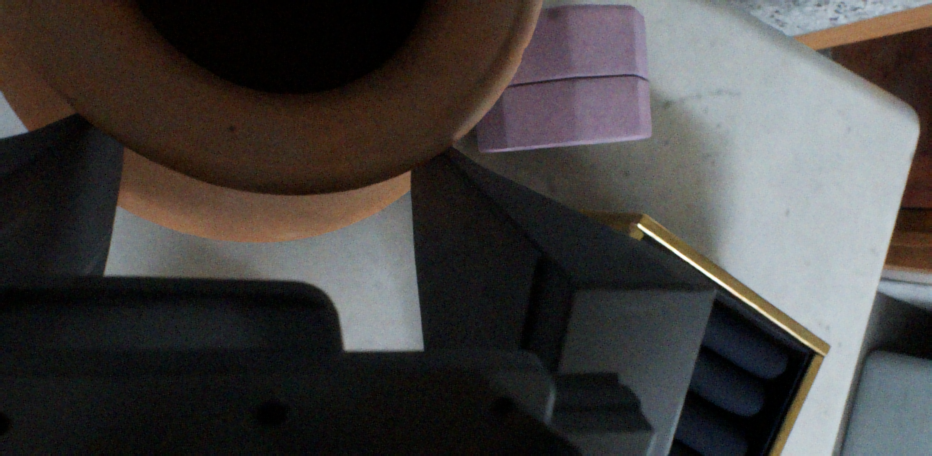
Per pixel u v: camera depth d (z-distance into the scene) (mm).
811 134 321
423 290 138
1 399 50
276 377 55
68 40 103
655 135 287
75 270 109
